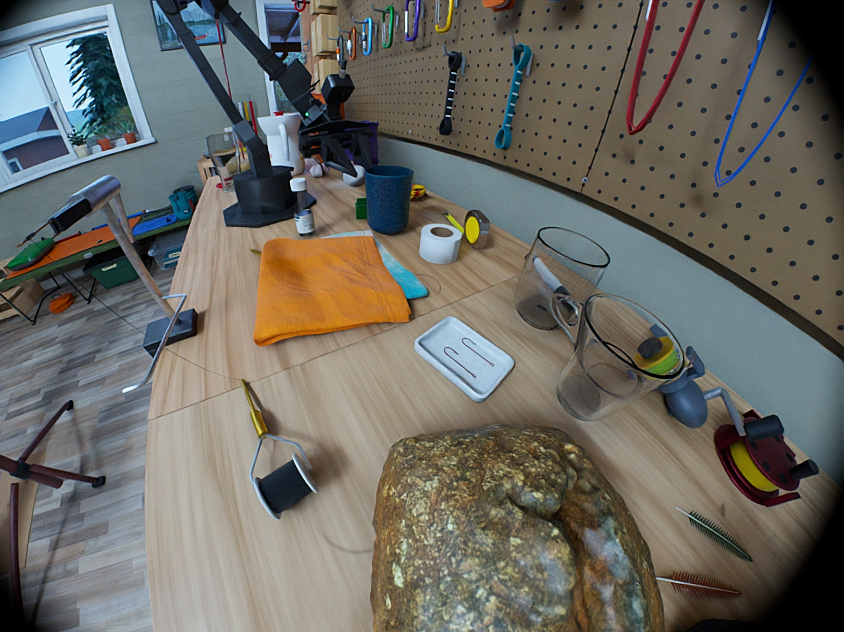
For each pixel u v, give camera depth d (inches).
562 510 3.32
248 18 56.33
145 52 47.76
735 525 4.03
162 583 3.64
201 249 15.28
